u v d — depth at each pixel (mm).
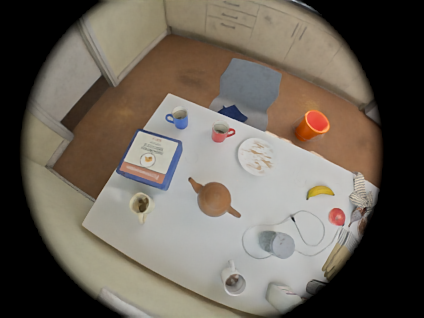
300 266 598
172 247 618
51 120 1268
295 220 672
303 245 632
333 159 1606
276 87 1012
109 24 1371
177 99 897
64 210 734
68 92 1378
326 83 1930
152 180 633
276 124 1739
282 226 662
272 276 584
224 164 760
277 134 1691
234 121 855
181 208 677
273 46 1815
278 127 1726
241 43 1965
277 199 706
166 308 418
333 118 1820
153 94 1832
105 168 1477
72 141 1569
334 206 698
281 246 498
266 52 1922
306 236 646
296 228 659
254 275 586
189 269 589
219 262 603
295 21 1455
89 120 1672
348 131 1760
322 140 1690
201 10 1786
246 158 769
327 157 1612
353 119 1839
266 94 1094
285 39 1676
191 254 611
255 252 620
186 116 742
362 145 1696
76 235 572
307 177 750
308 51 1662
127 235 626
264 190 720
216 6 1676
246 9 1576
